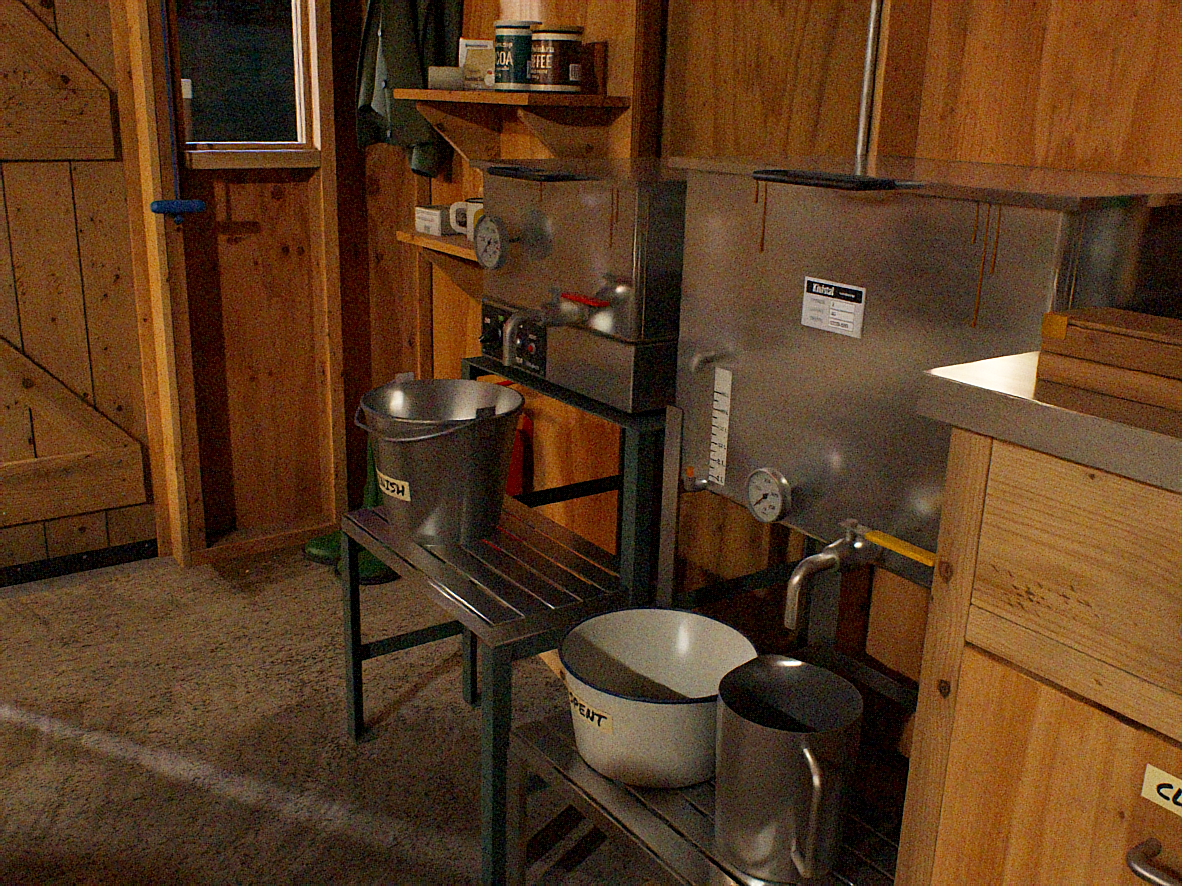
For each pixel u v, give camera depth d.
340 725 2.051
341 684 2.191
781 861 1.223
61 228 2.438
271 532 2.817
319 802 1.831
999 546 0.882
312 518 2.914
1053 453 0.799
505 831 1.617
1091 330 0.829
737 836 1.240
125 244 2.520
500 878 1.635
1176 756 0.789
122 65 2.410
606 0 2.096
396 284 2.907
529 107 2.040
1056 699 0.861
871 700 1.957
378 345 2.922
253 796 1.841
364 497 2.782
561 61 2.004
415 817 1.800
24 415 2.492
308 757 1.952
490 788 1.587
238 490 2.806
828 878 1.243
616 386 1.621
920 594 1.834
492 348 1.888
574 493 2.169
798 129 1.902
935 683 0.957
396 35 2.469
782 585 2.099
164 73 2.384
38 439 2.521
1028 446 0.815
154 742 1.983
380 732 2.033
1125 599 0.803
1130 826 0.826
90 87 2.383
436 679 2.220
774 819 1.207
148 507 2.701
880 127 1.658
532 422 2.523
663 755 1.369
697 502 2.267
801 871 1.178
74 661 2.248
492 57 2.199
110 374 2.573
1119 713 0.830
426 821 1.791
